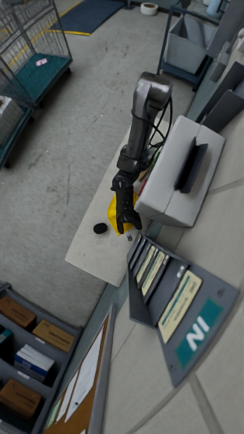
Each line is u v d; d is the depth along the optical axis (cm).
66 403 38.0
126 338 30.6
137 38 184.3
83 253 78.0
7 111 136.7
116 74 180.5
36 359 107.1
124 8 188.8
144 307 26.0
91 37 185.4
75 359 94.9
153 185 27.7
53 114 178.5
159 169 27.9
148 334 22.8
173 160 27.9
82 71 181.4
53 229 171.8
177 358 13.1
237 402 5.4
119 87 179.3
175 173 27.8
